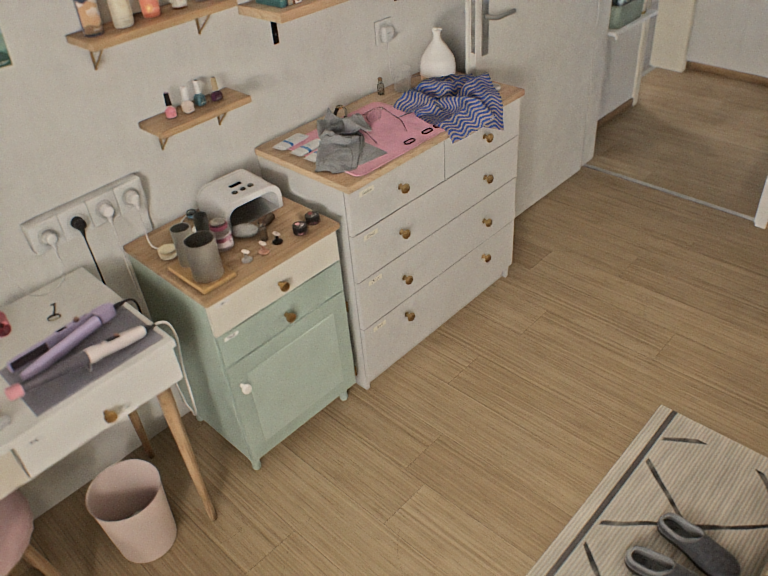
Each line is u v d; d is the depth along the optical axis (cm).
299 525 204.7
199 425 239.3
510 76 281.1
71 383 150.7
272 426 212.2
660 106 426.6
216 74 199.3
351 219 201.5
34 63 160.1
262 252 186.7
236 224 199.6
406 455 223.1
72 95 170.1
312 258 196.4
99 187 185.3
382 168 201.1
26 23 155.2
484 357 257.2
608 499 203.7
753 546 187.4
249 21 200.4
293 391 213.2
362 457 223.7
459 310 280.0
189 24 186.5
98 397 151.8
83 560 199.0
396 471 218.3
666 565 182.4
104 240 193.1
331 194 201.4
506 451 221.6
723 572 178.6
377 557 194.5
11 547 154.6
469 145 232.3
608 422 228.1
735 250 300.2
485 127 229.9
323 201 206.2
